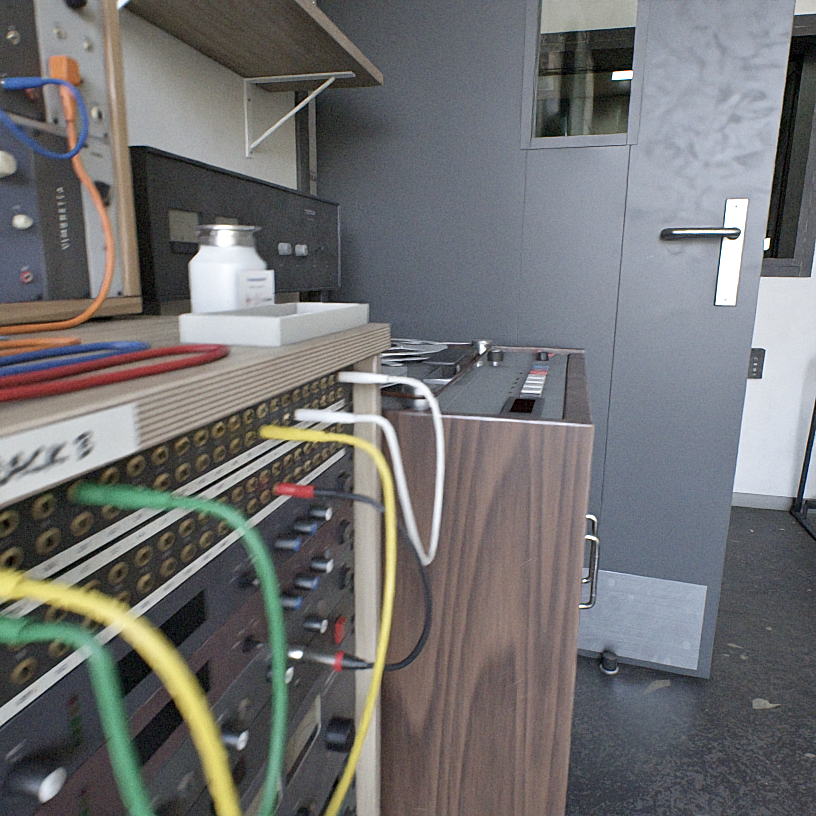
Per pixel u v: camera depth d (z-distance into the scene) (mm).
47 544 246
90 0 525
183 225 847
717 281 1354
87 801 274
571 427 668
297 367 391
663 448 1463
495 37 1398
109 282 518
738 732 1374
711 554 1478
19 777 232
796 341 2534
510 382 977
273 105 1404
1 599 225
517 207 1456
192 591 344
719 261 1346
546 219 1442
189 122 1110
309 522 467
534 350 1334
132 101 967
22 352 334
